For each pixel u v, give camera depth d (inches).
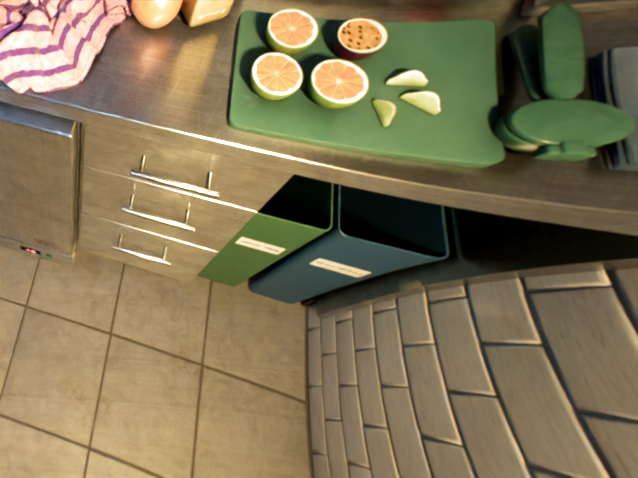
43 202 42.41
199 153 30.78
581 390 32.47
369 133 26.72
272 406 53.91
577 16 27.78
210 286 59.42
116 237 49.41
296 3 31.29
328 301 52.07
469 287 37.75
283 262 49.03
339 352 49.83
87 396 54.56
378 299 44.67
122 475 51.43
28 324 57.97
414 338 41.00
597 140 25.20
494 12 29.93
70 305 58.78
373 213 46.81
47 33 28.90
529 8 29.38
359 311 47.86
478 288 37.22
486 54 28.33
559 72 26.54
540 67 26.94
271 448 52.37
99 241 52.22
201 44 30.26
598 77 27.72
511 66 28.50
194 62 29.70
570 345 32.96
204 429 53.04
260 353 56.12
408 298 42.25
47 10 31.39
